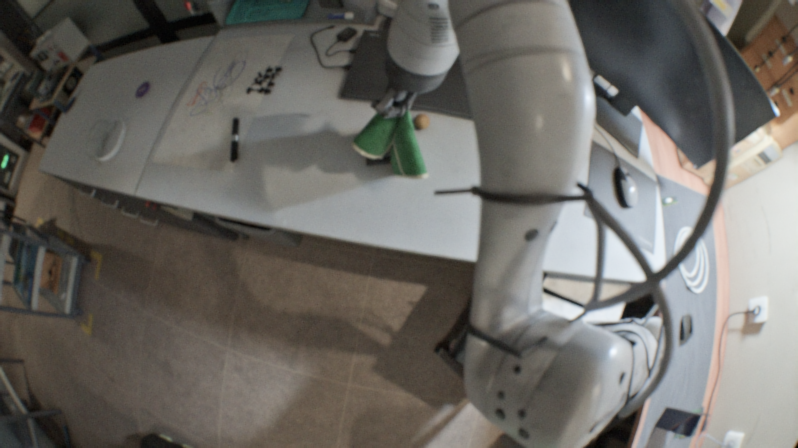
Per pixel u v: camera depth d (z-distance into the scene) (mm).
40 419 837
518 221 138
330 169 636
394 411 1095
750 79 192
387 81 673
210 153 662
